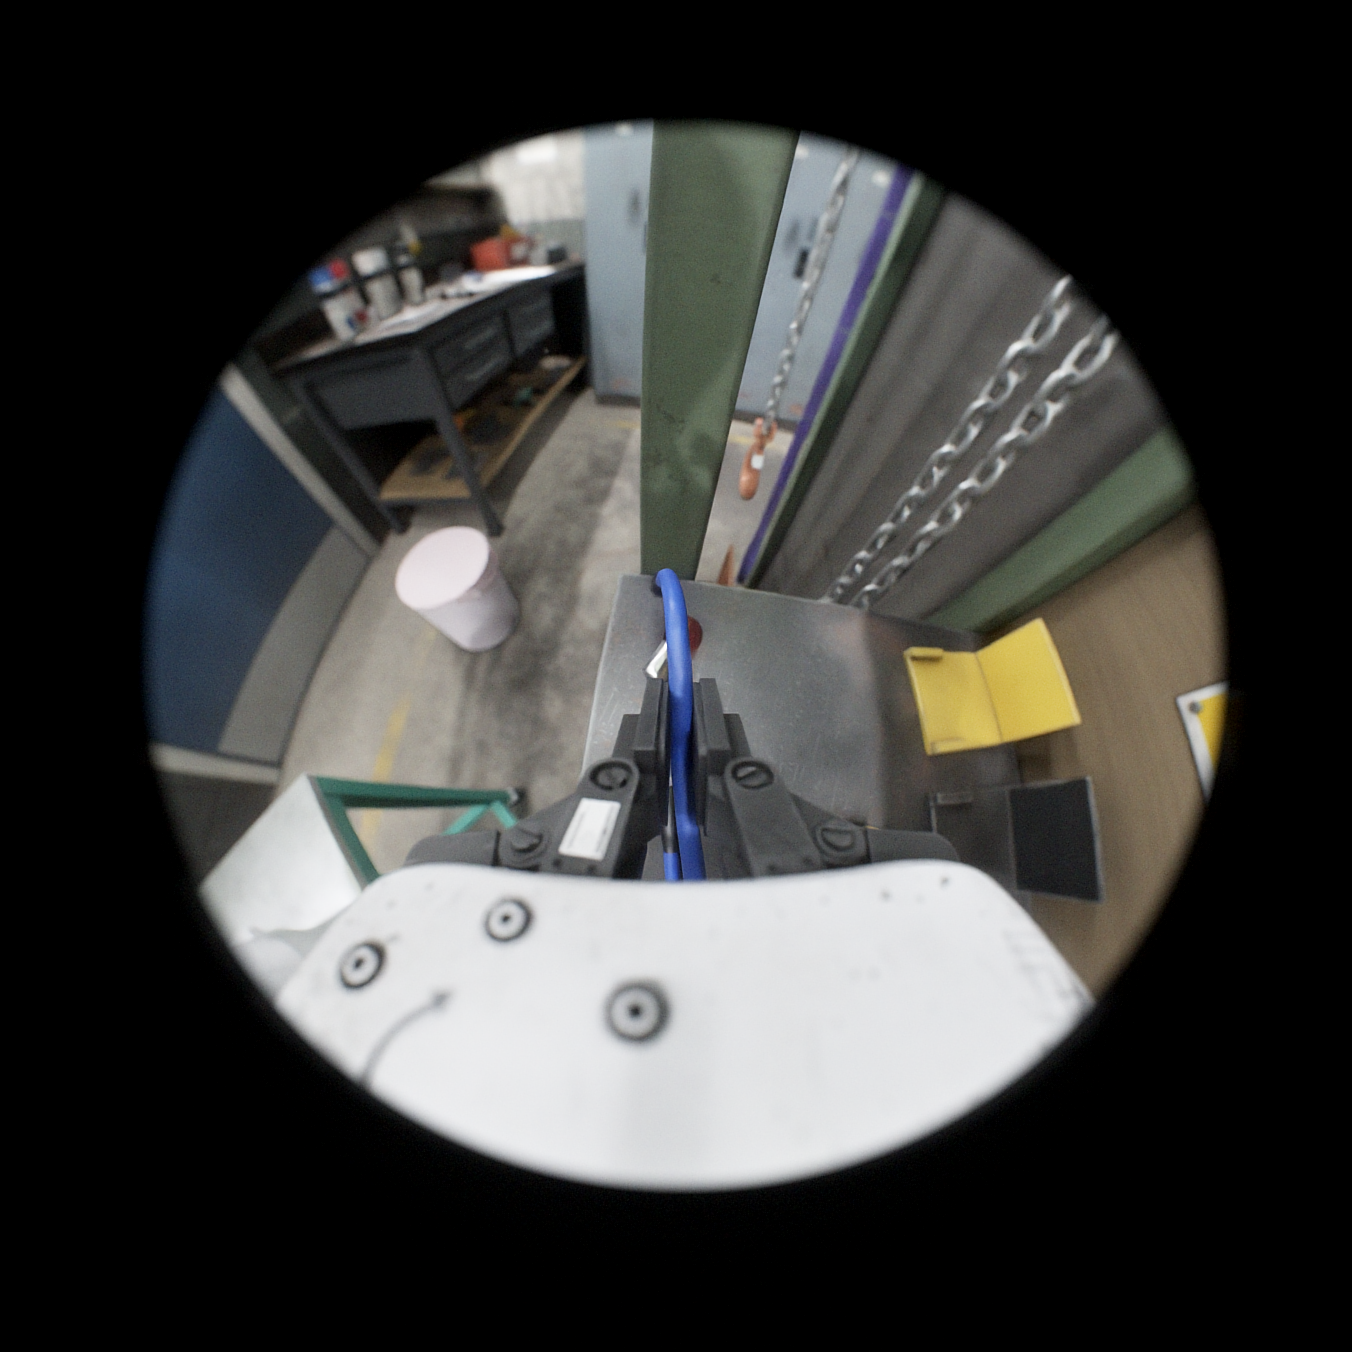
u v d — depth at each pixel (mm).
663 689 100
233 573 572
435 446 1232
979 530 264
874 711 199
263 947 142
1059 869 121
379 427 1018
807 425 554
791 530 866
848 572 382
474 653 1080
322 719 886
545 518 1379
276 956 142
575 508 1420
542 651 1114
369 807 333
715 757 72
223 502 490
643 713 85
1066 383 99
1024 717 175
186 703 448
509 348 991
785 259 988
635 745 72
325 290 372
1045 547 165
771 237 57
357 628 1055
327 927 183
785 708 194
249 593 639
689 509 167
